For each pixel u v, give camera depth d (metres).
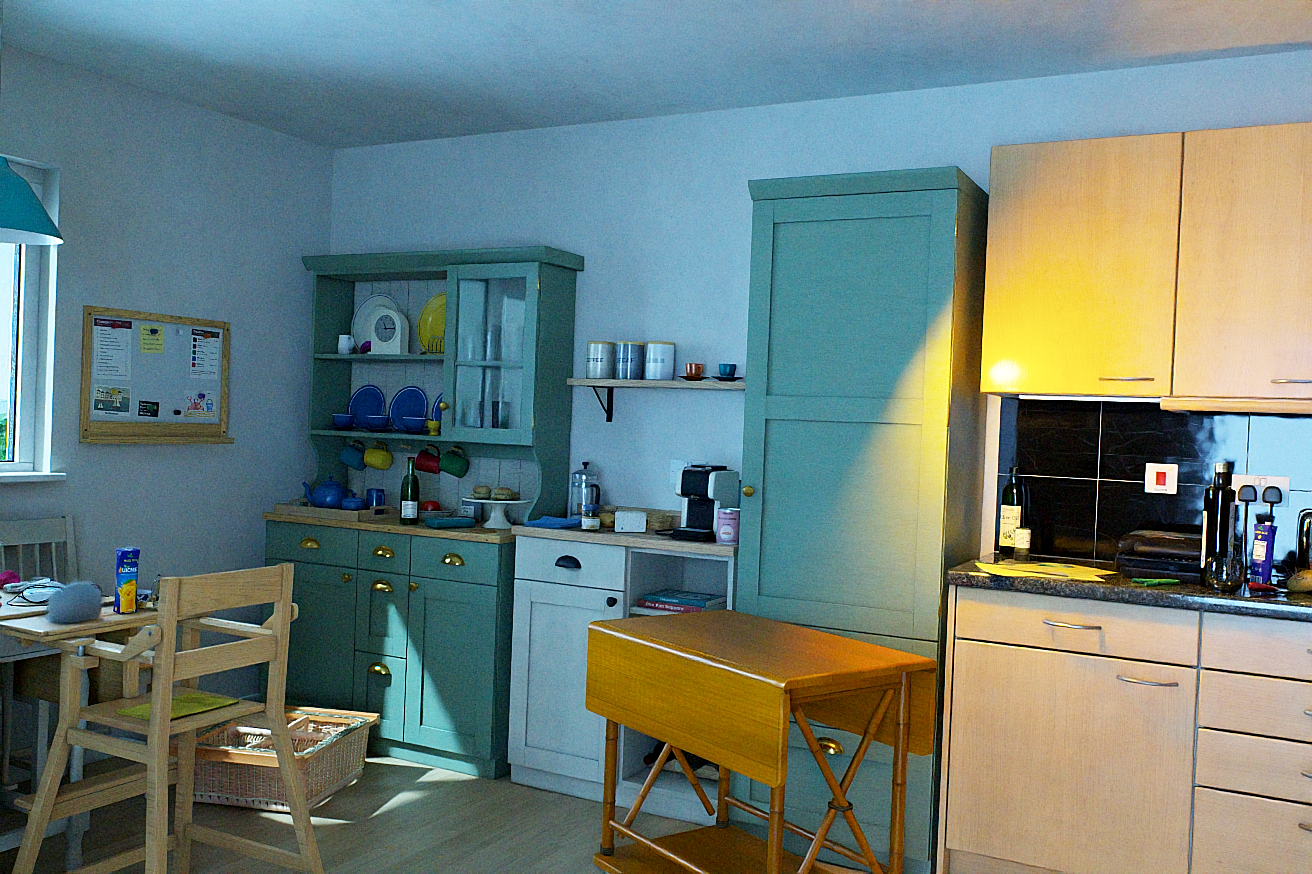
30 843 2.578
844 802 2.612
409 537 4.140
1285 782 2.715
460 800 3.769
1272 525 2.984
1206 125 3.336
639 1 3.050
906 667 2.669
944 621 3.231
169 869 3.117
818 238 3.358
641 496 4.209
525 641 3.912
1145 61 3.368
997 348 3.294
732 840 3.180
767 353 3.423
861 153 3.824
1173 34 3.136
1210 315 3.035
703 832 3.234
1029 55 3.356
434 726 4.091
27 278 3.826
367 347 4.580
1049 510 3.525
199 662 2.535
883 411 3.255
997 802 3.027
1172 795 2.829
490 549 3.971
